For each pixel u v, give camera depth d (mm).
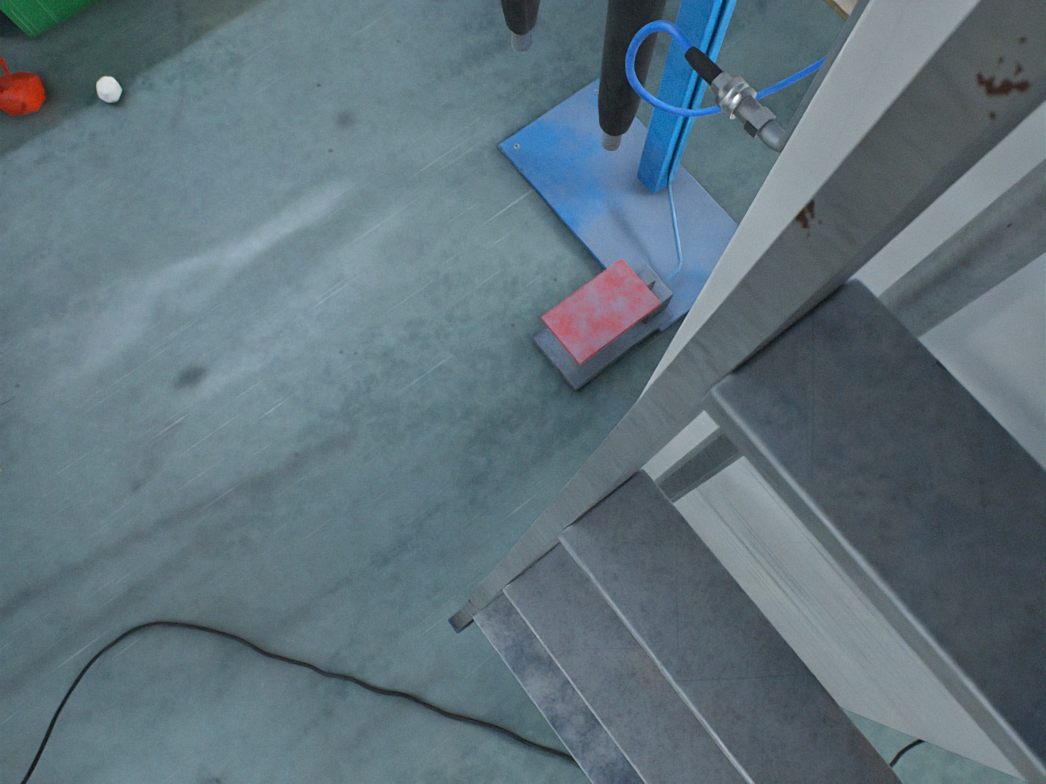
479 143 1646
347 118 1663
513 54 1710
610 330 1370
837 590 895
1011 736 239
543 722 1323
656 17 779
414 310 1538
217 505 1428
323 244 1579
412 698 1327
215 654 1355
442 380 1497
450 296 1546
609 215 1584
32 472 1446
